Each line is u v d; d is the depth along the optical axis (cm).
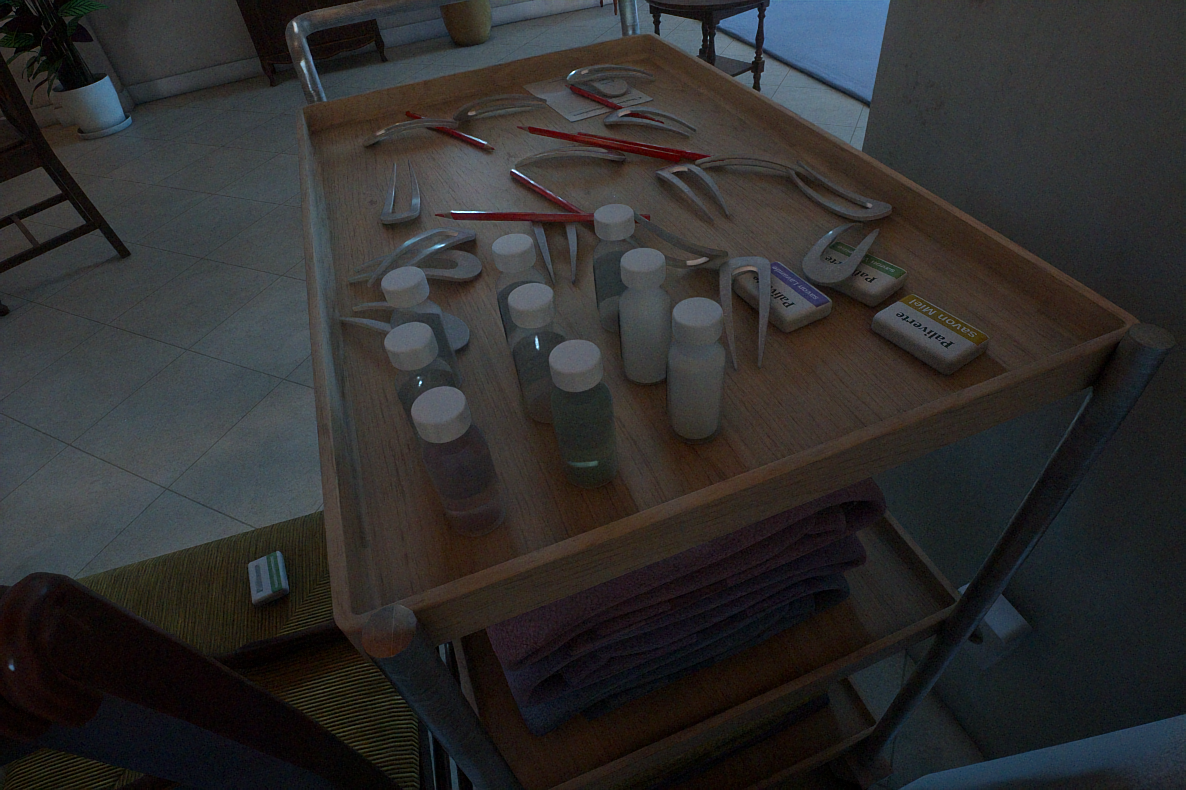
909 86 70.1
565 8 421.1
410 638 24.8
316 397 37.1
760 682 58.2
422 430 27.7
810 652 59.7
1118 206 52.9
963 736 97.4
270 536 79.2
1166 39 45.4
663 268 34.6
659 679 56.7
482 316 46.0
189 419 165.0
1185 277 49.5
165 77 366.0
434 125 69.8
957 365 37.4
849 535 56.7
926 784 81.9
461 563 31.6
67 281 223.6
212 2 352.0
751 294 43.4
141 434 162.5
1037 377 34.0
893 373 38.5
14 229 260.4
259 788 34.1
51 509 146.6
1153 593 60.5
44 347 195.0
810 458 30.9
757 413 37.1
